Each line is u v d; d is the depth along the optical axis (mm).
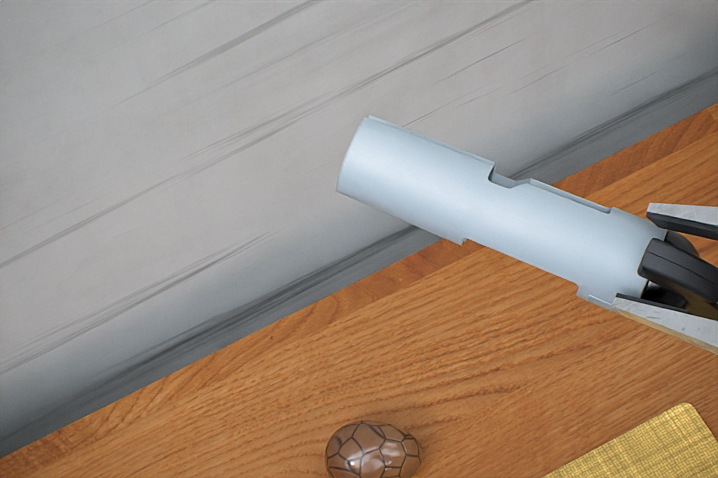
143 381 1223
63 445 1138
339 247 1205
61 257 1067
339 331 1153
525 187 765
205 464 1122
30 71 927
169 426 1136
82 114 973
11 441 1204
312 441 1121
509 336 1139
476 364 1133
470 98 1137
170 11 941
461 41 1084
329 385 1137
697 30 1200
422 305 1155
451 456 1107
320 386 1137
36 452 1138
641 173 1182
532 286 1153
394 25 1040
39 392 1173
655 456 1090
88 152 1001
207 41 974
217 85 1008
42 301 1093
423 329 1148
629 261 754
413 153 768
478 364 1132
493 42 1100
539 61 1141
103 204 1045
